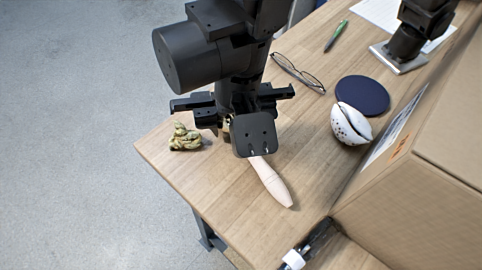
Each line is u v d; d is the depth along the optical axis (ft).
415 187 0.708
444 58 1.127
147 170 4.399
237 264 3.040
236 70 0.829
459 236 0.721
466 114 0.707
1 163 4.366
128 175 4.339
